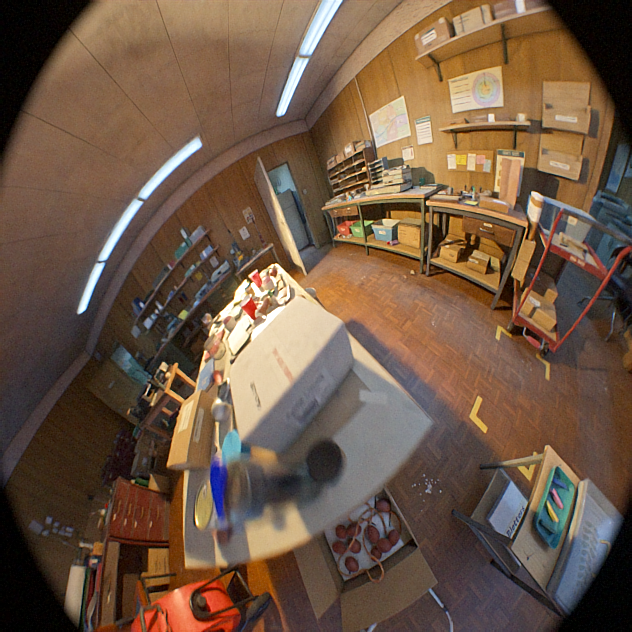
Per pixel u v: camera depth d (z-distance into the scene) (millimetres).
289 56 495
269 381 258
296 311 373
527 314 395
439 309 1105
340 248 3010
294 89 991
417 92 535
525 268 356
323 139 2048
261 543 151
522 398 315
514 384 398
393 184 1334
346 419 291
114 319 1251
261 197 2432
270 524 180
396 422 242
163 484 757
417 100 601
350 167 1942
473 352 723
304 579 194
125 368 1892
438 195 891
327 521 168
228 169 1819
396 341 1143
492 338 664
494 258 780
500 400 433
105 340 1124
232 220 2306
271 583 281
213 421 419
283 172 3066
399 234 1661
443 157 821
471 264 897
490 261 812
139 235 1248
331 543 370
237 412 237
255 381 273
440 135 691
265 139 1856
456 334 884
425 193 932
